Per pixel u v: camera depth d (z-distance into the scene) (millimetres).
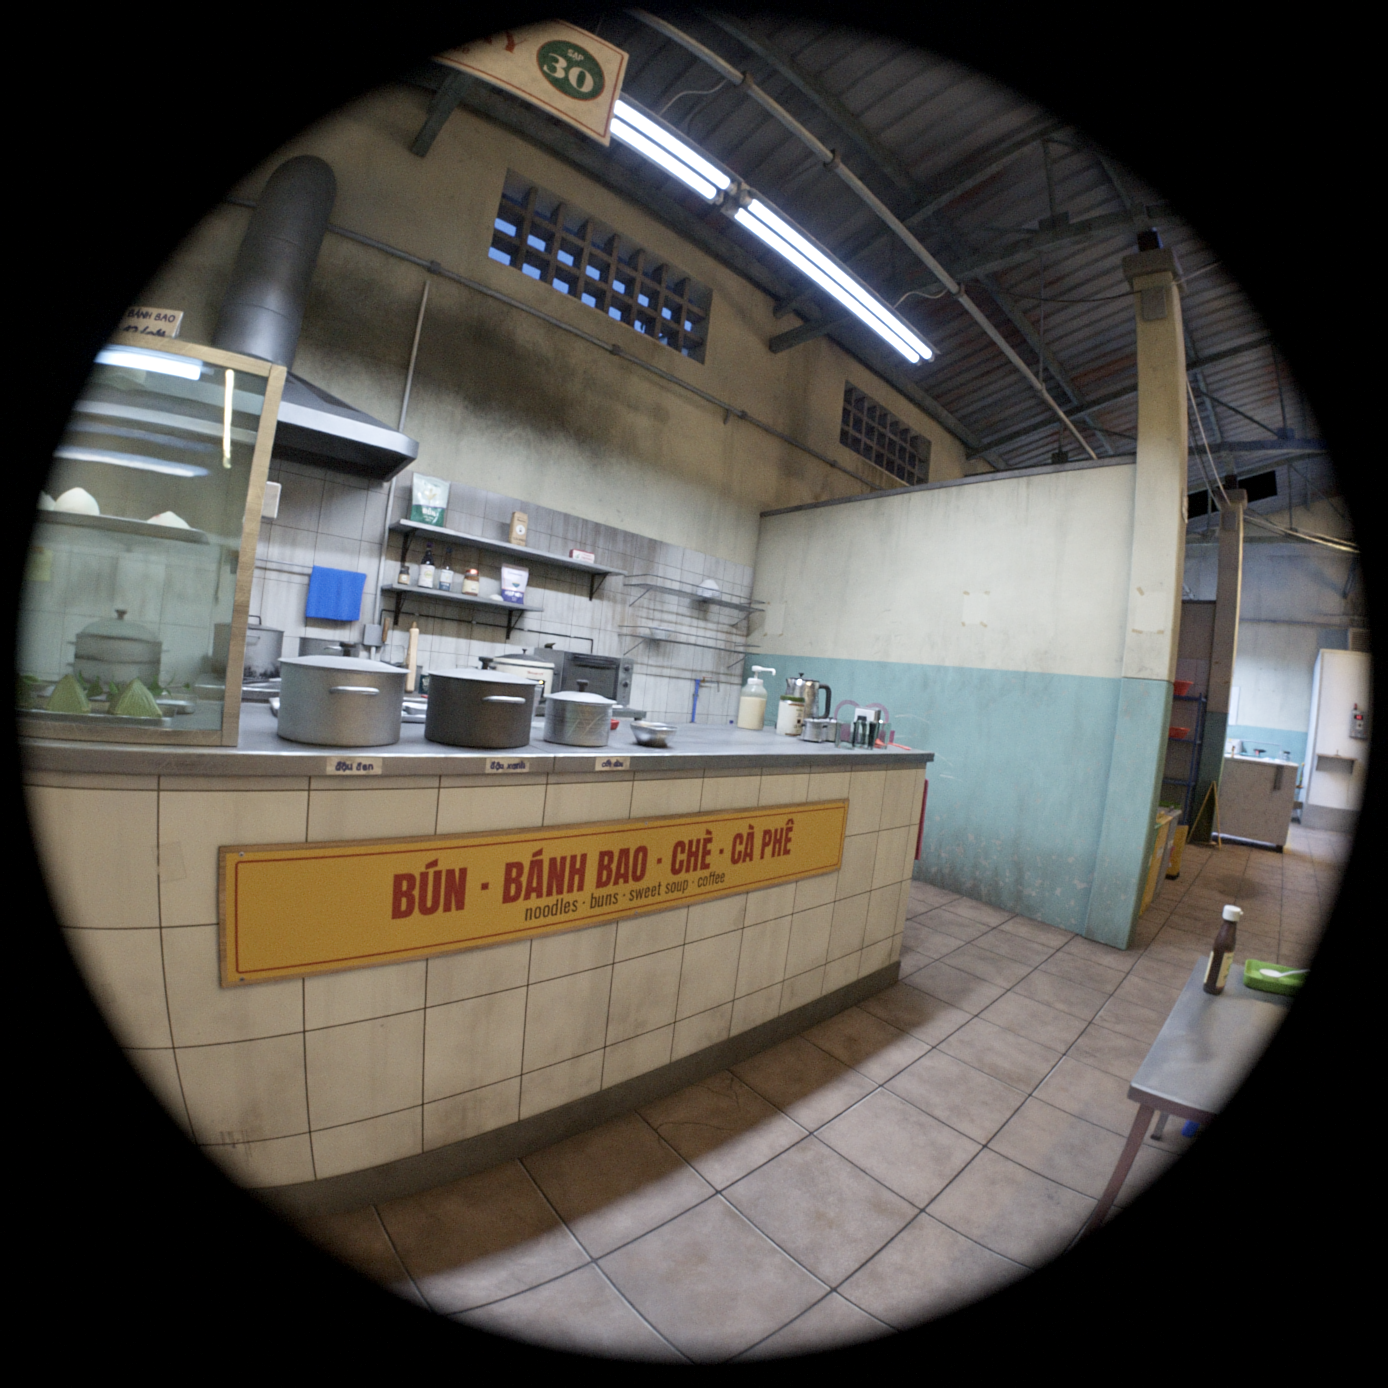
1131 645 2561
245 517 772
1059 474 2890
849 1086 1468
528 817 1085
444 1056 1008
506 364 3132
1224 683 5018
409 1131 969
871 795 1841
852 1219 1032
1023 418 6185
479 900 1026
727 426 4220
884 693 3598
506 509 3214
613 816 1209
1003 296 4301
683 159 1644
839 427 5062
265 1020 812
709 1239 966
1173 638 2459
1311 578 7855
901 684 3516
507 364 3136
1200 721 5190
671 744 1435
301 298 2193
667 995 1352
